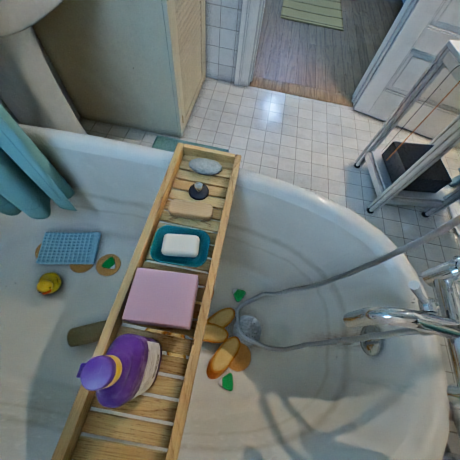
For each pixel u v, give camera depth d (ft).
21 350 2.457
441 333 1.122
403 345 1.613
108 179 2.288
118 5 3.120
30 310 2.644
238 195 2.125
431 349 1.505
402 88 5.120
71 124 3.607
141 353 0.906
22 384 2.209
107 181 2.316
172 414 1.205
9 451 1.341
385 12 8.895
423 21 4.211
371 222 4.405
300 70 6.514
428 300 1.180
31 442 1.469
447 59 3.073
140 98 4.265
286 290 2.732
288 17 7.848
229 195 1.755
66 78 4.170
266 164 4.807
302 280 2.696
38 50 2.835
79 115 4.844
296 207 2.018
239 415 2.227
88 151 2.028
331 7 8.560
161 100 4.228
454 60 2.979
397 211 4.586
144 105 4.378
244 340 2.699
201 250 1.605
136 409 1.200
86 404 1.146
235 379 2.526
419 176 3.908
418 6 4.097
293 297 2.854
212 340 2.575
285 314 2.855
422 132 5.614
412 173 3.508
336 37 7.601
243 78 5.772
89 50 3.686
